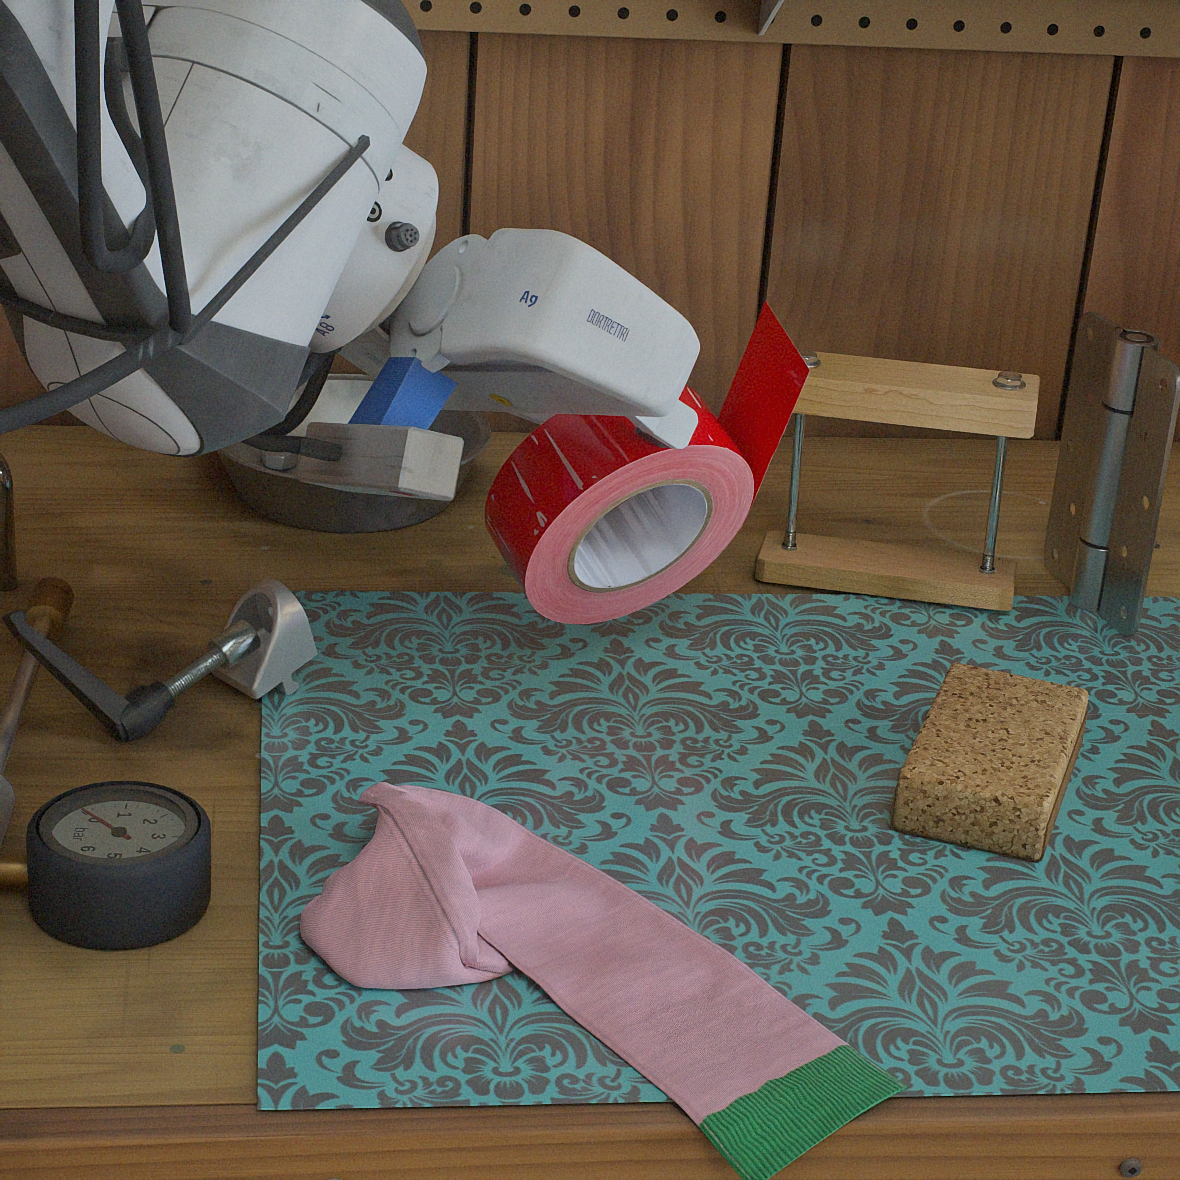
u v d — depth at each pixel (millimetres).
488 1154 825
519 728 1067
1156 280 1389
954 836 997
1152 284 1390
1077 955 934
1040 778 997
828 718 1093
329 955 887
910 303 1378
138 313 753
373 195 837
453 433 1315
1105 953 937
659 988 891
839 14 1274
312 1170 819
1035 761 1009
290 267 802
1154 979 923
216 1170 815
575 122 1310
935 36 1285
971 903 963
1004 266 1375
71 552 1203
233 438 820
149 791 935
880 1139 841
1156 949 942
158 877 891
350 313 932
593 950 912
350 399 1340
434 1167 824
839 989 904
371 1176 823
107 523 1236
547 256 917
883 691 1120
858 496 1329
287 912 927
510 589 1197
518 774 1031
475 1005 881
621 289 919
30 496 1260
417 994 884
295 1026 862
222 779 1016
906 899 962
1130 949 940
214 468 1308
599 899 943
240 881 948
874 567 1208
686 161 1327
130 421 804
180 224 783
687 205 1338
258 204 793
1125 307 1394
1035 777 997
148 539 1222
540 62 1294
